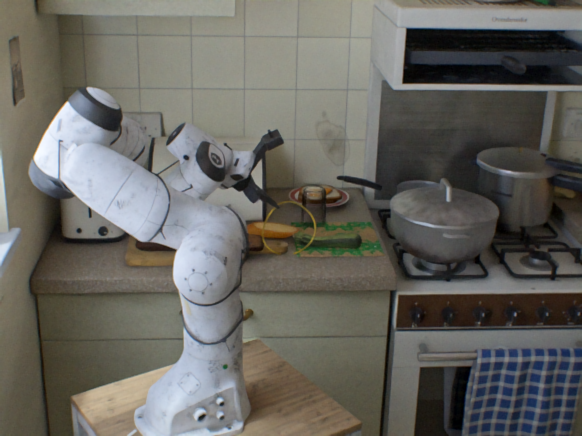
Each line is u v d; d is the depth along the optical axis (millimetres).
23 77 1990
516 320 2184
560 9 2133
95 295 2101
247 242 1587
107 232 2204
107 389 1757
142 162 1781
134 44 2454
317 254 2189
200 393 1601
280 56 2496
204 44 2468
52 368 2168
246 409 1677
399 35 2123
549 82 2223
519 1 2238
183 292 1486
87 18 2419
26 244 2014
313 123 2577
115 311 2121
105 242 2234
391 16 2188
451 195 2177
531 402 2197
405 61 2191
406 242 2179
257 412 1696
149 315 2132
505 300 2161
